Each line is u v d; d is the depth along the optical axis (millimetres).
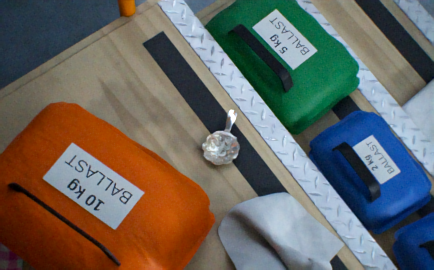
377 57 2427
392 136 2105
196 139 1980
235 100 2009
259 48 2095
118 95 2018
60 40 2645
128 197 1800
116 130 1931
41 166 1826
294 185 1941
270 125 1988
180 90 2020
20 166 1830
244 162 1959
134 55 2052
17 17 2673
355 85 2163
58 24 2663
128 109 2006
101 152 1839
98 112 2004
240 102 2008
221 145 1973
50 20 2668
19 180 1819
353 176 2053
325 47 2140
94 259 1765
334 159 2072
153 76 2034
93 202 1797
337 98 2149
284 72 2074
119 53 2054
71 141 1846
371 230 2083
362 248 1890
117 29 2076
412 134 2162
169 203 1804
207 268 1880
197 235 1835
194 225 1815
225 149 1969
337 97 2148
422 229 2014
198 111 2002
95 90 2023
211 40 2062
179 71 2036
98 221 1785
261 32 2147
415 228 2022
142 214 1789
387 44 2440
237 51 2142
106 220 1784
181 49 2057
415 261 1996
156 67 2041
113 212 1789
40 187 1811
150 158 1864
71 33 2653
